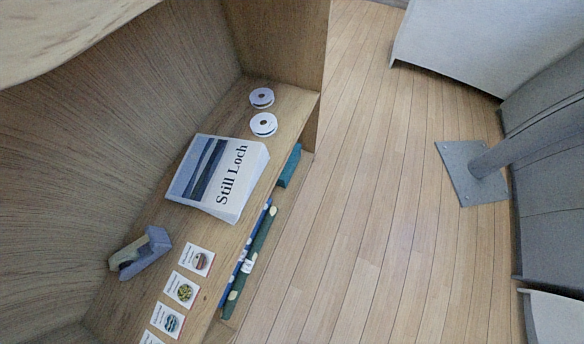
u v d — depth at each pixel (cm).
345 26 162.5
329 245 81.6
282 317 70.0
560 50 76.4
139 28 25.2
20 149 18.0
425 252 78.9
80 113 22.2
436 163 97.9
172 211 40.4
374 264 77.7
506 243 78.1
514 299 67.1
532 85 86.1
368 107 115.2
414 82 126.6
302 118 50.9
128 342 28.7
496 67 94.6
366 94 120.3
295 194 82.5
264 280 76.0
